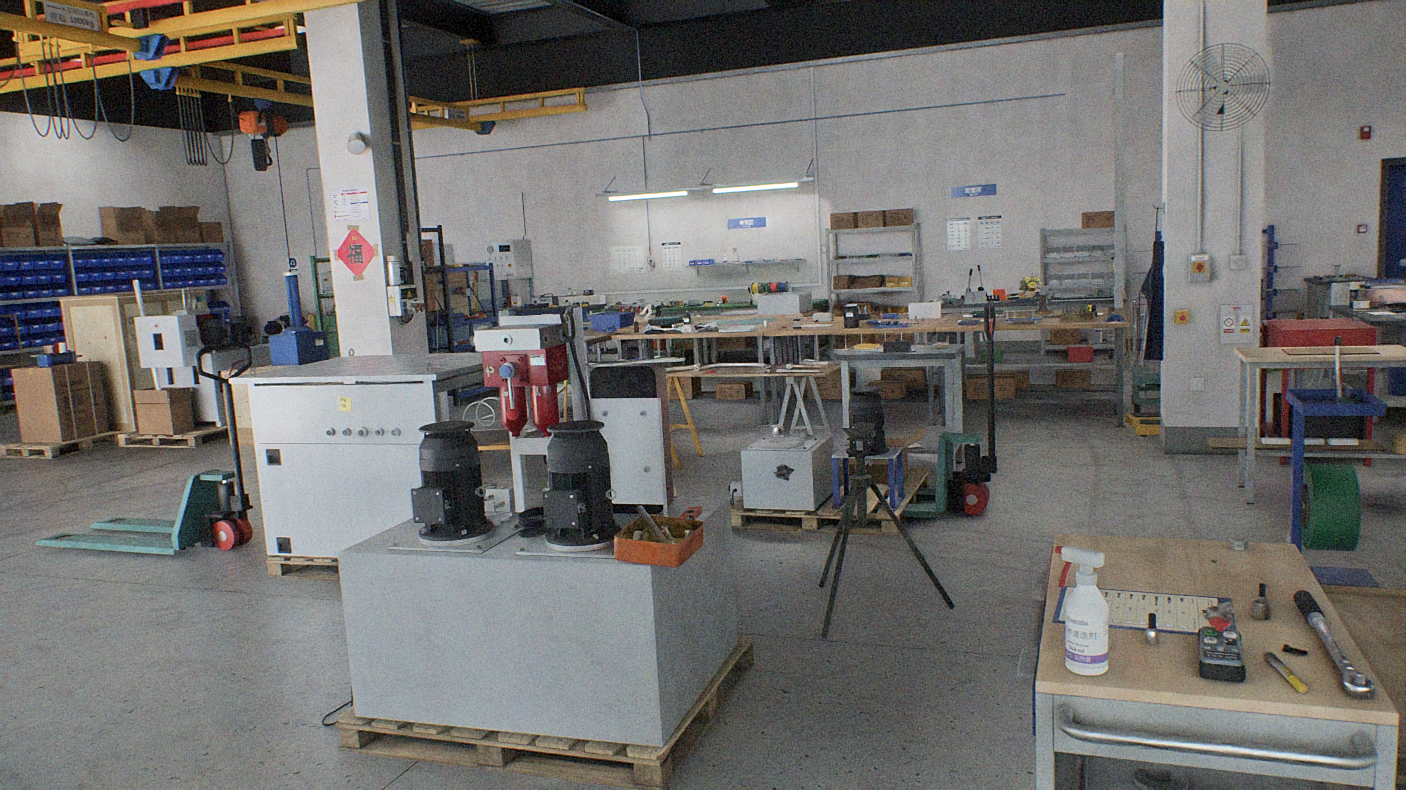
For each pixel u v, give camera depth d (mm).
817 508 6224
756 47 14441
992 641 4213
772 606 4762
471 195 16382
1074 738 1755
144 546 6201
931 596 4774
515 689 3357
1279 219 12550
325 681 4194
